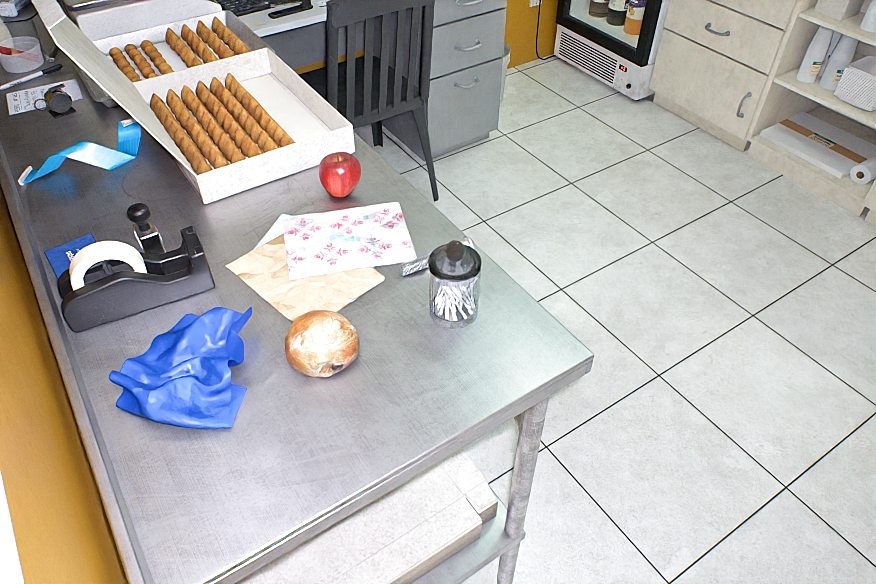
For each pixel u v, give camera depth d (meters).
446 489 1.334
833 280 2.304
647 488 1.736
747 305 2.216
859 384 1.980
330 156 1.156
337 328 0.887
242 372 0.905
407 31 2.494
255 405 0.866
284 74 1.458
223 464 0.803
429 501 1.315
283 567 1.221
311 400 0.871
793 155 2.694
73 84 1.494
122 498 0.756
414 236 1.111
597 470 1.774
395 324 0.969
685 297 2.243
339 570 1.217
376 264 1.057
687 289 2.271
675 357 2.055
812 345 2.090
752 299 2.237
